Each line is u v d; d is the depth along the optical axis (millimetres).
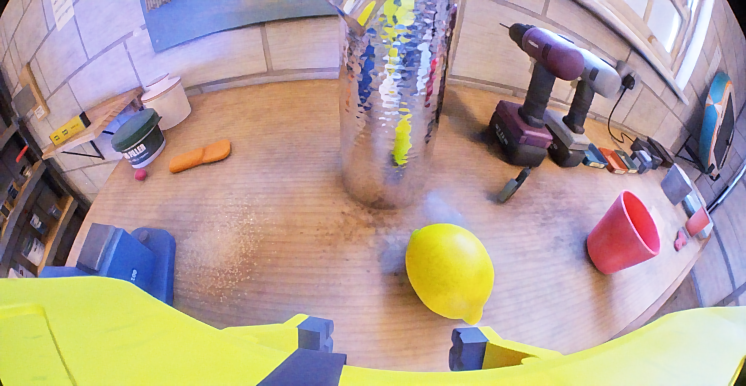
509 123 337
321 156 335
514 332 187
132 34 299
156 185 289
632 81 355
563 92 514
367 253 244
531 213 285
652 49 314
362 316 202
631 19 288
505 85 530
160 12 280
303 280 221
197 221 254
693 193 339
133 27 284
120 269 138
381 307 208
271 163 323
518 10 357
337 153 340
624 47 326
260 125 385
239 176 306
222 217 261
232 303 198
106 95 396
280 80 511
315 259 237
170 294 185
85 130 295
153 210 258
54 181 597
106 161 610
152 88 323
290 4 353
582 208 296
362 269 233
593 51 381
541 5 328
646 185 366
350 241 252
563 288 213
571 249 247
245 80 496
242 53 437
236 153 337
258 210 271
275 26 400
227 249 235
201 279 209
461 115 434
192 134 373
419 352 181
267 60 466
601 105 521
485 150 366
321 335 70
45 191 510
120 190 277
